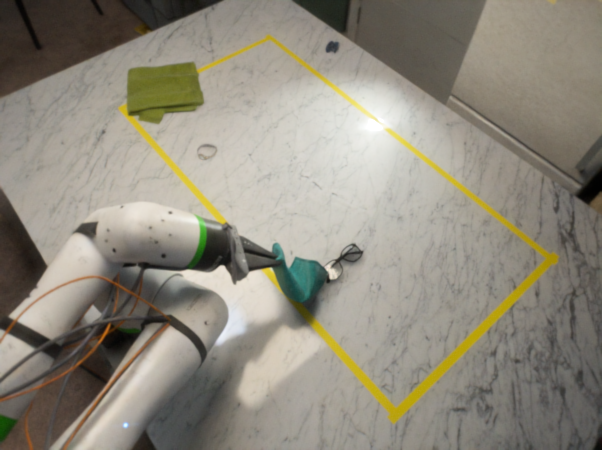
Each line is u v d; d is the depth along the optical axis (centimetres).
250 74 158.2
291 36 170.4
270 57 163.5
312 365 102.7
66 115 146.8
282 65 161.0
